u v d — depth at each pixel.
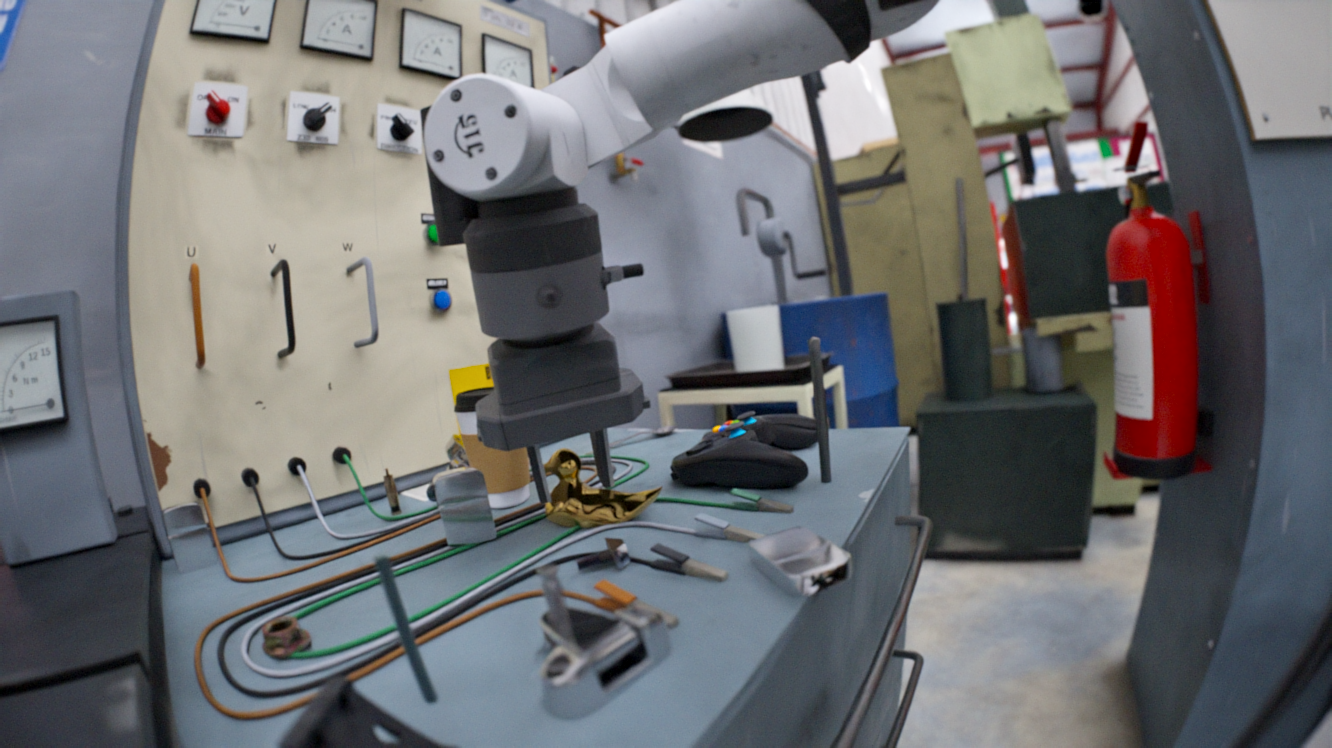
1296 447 0.265
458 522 0.337
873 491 0.348
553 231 0.278
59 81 0.322
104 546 0.210
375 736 0.129
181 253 0.323
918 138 1.616
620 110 0.305
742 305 1.975
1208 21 0.272
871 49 7.554
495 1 0.641
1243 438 0.350
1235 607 0.304
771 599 0.231
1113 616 0.805
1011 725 0.645
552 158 0.263
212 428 0.340
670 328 1.559
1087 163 2.939
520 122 0.232
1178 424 0.455
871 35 0.232
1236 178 0.315
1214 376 0.441
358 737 0.112
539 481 0.355
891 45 10.067
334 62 0.444
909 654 0.410
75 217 0.386
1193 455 0.448
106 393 0.431
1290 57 0.195
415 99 0.535
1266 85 0.234
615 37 0.244
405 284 0.524
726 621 0.218
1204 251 0.438
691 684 0.174
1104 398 1.248
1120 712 0.532
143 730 0.073
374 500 0.474
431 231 0.544
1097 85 9.335
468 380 0.583
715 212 1.869
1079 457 1.084
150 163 0.290
